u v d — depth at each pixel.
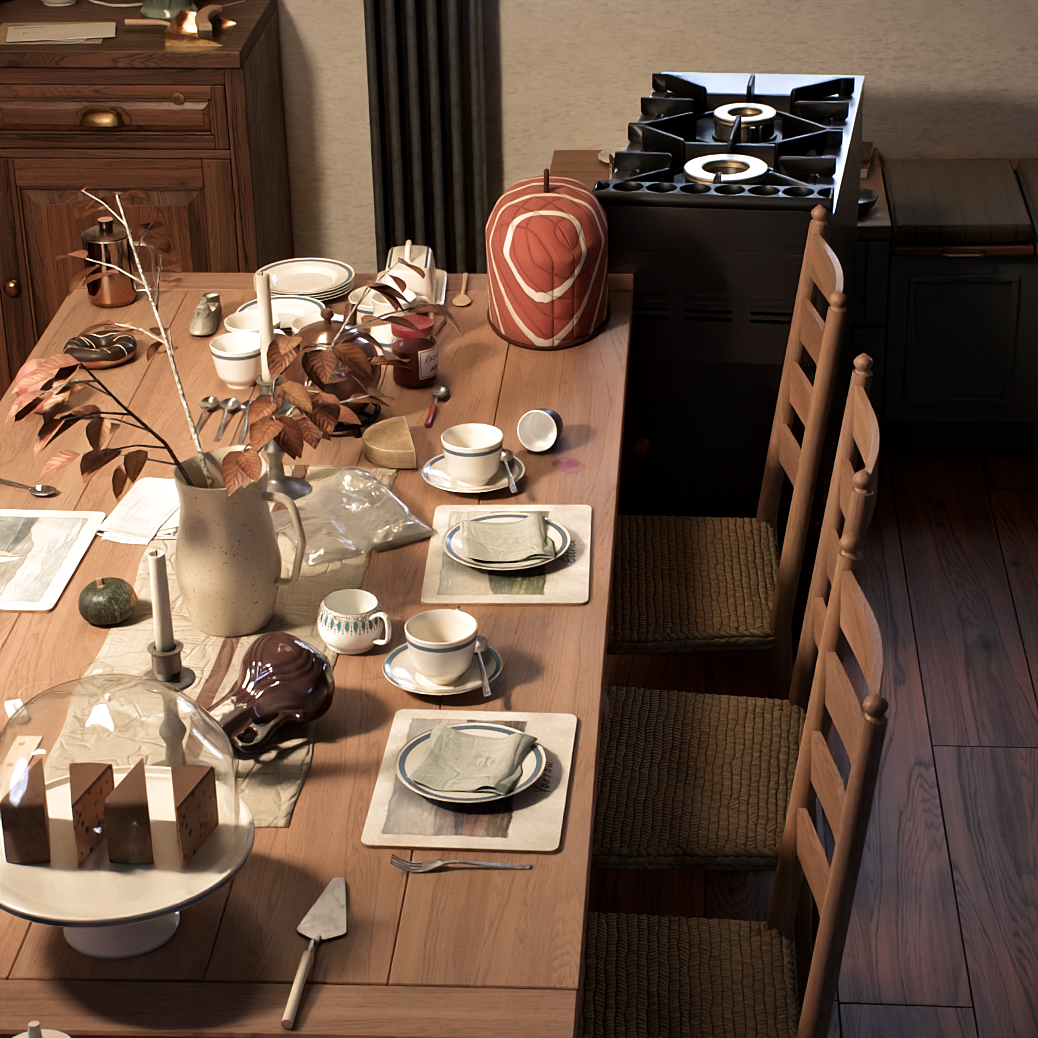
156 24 5.297
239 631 3.176
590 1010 2.999
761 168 4.483
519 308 4.006
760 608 3.884
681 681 4.609
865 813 2.626
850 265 4.943
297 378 3.691
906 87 5.626
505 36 5.641
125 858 2.546
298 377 3.690
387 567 3.348
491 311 4.106
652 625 3.850
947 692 4.552
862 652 2.839
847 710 2.871
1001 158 5.577
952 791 4.256
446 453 3.535
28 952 2.593
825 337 3.628
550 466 3.622
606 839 3.324
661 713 3.606
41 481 3.619
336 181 5.814
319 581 3.313
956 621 4.790
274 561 3.164
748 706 3.619
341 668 3.105
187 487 3.097
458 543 3.365
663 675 4.631
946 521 5.174
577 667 3.092
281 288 4.244
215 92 5.246
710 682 4.604
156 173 5.331
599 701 3.016
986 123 5.648
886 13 5.560
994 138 5.661
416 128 5.606
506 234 4.000
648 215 4.273
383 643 3.112
